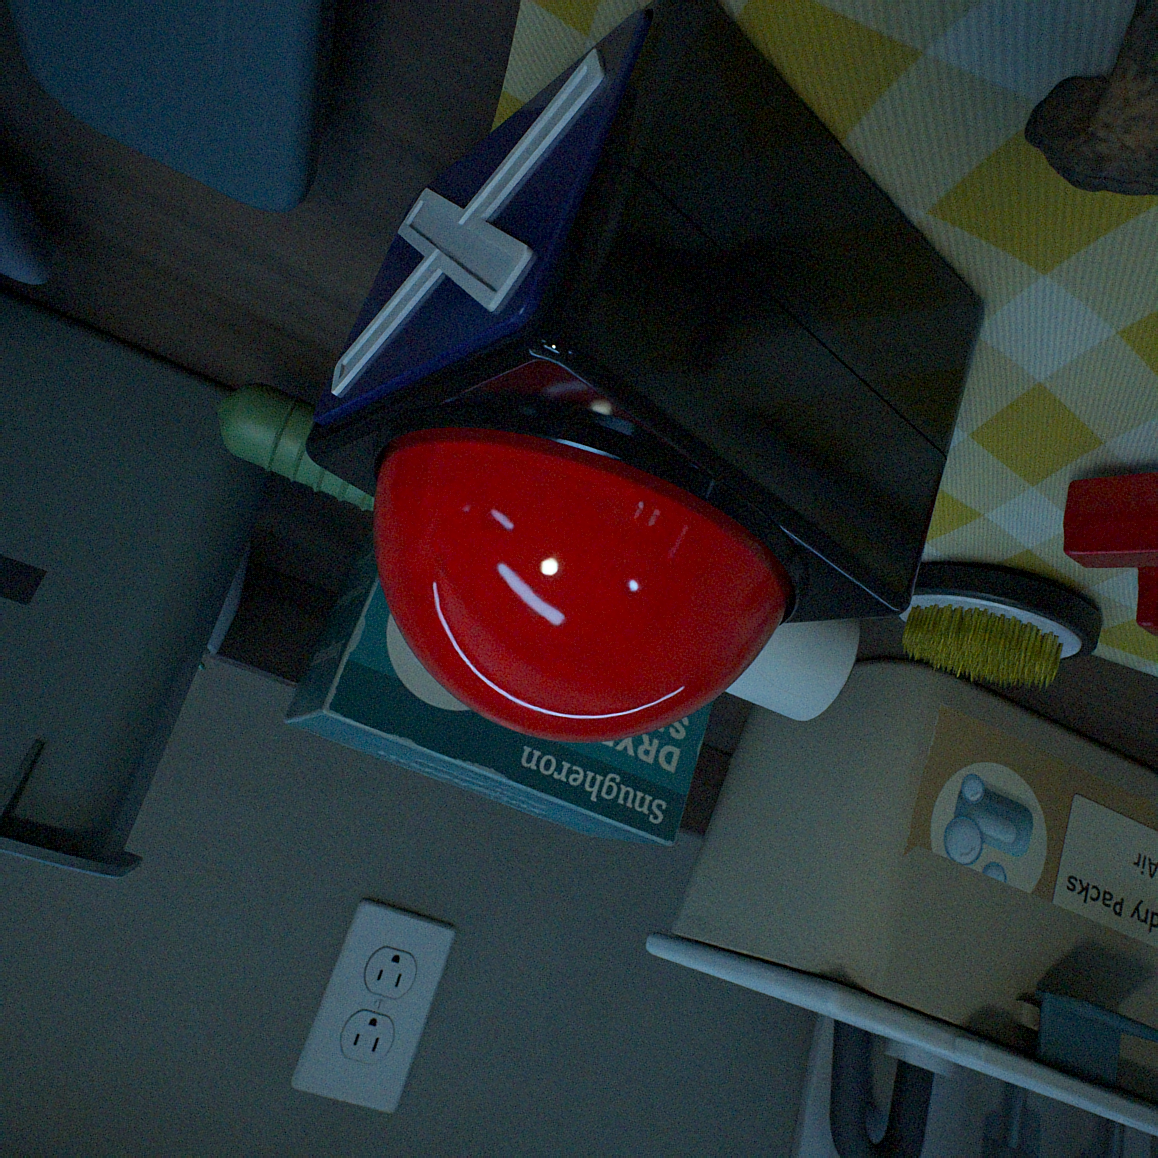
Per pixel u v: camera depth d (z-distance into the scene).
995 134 0.176
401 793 0.701
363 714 0.407
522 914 0.716
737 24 0.171
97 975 0.619
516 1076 0.695
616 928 0.740
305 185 0.218
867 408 0.183
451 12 0.188
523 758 0.434
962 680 0.415
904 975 0.369
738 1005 0.763
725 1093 0.747
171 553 0.349
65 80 0.209
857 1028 0.734
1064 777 0.417
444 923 0.694
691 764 0.470
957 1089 0.813
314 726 0.449
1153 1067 0.408
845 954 0.369
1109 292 0.201
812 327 0.175
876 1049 0.794
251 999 0.645
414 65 0.202
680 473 0.160
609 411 0.153
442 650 0.177
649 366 0.152
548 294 0.147
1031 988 0.392
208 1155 0.623
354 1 0.193
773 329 0.169
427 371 0.172
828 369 0.177
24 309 0.352
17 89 0.251
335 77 0.212
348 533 0.496
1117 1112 0.376
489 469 0.163
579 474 0.160
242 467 0.368
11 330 0.349
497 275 0.161
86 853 0.324
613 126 0.156
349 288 0.285
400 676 0.416
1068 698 0.407
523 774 0.433
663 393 0.153
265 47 0.182
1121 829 0.425
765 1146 0.751
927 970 0.374
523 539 0.161
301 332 0.318
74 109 0.216
